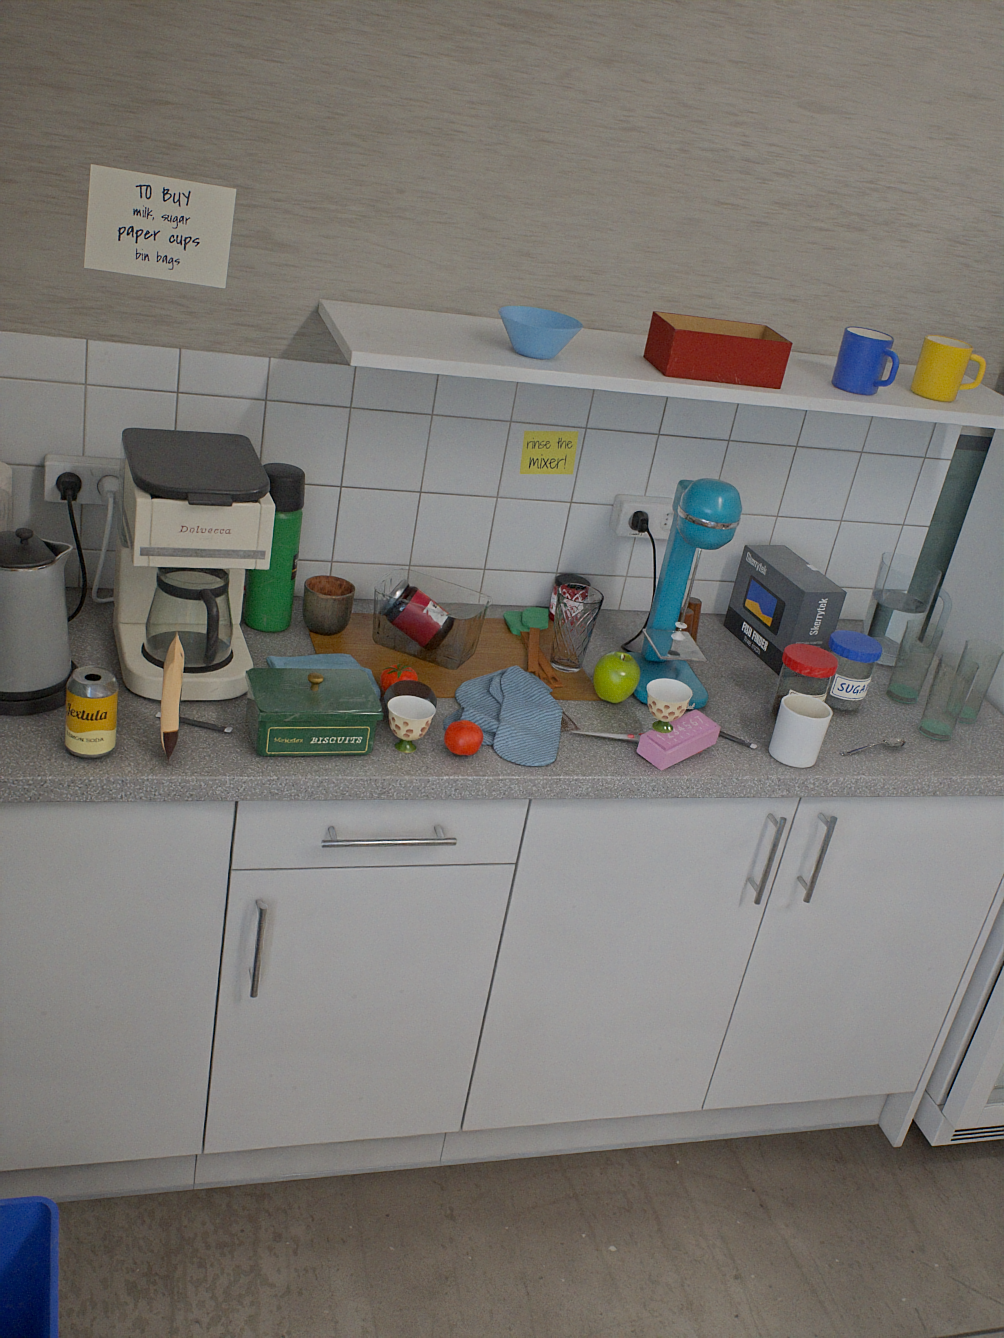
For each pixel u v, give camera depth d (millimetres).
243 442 2097
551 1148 2596
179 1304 2187
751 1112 2707
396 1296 2270
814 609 2440
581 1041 2385
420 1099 2345
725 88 2218
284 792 1922
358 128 2095
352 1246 2342
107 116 1993
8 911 1940
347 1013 2206
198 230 2101
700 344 2131
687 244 2328
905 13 2239
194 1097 2203
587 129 2189
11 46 1918
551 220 2244
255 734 1947
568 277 2299
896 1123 2773
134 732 1945
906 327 2519
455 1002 2259
